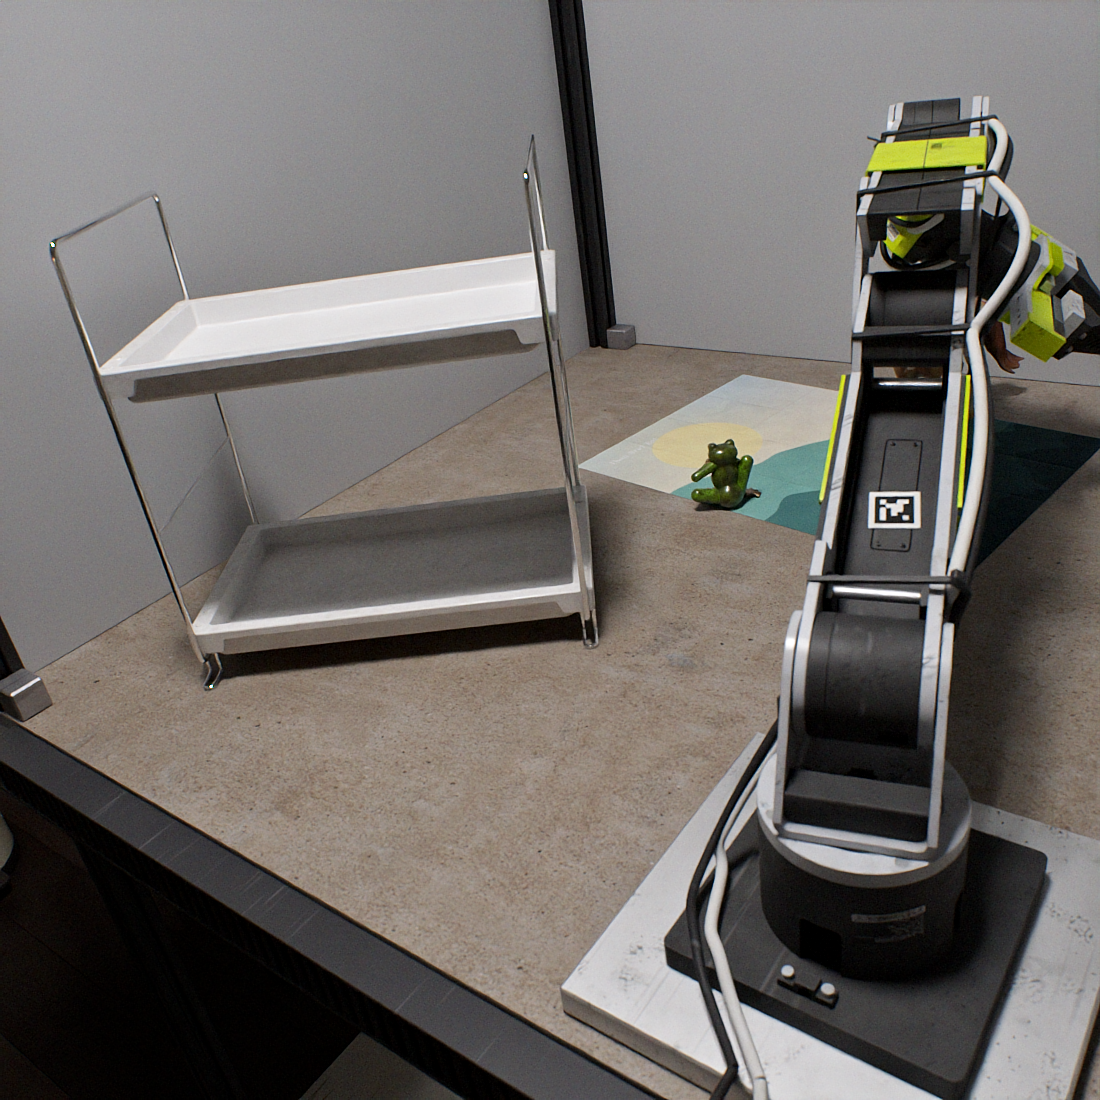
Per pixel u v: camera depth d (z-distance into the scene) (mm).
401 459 1140
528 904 559
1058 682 661
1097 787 577
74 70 773
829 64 1068
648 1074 463
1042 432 983
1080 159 972
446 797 644
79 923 1799
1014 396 1067
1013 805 574
